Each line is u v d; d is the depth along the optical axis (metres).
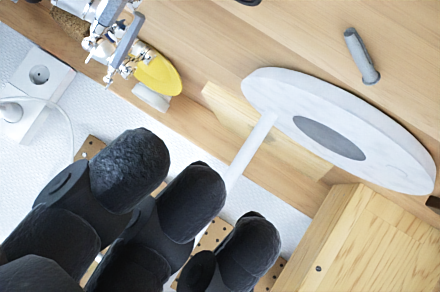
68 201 0.077
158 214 0.095
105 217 0.082
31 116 0.706
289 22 0.225
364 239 0.508
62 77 0.715
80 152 0.711
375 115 0.255
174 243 0.096
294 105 0.312
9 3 0.726
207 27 0.314
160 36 0.429
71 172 0.084
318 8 0.194
